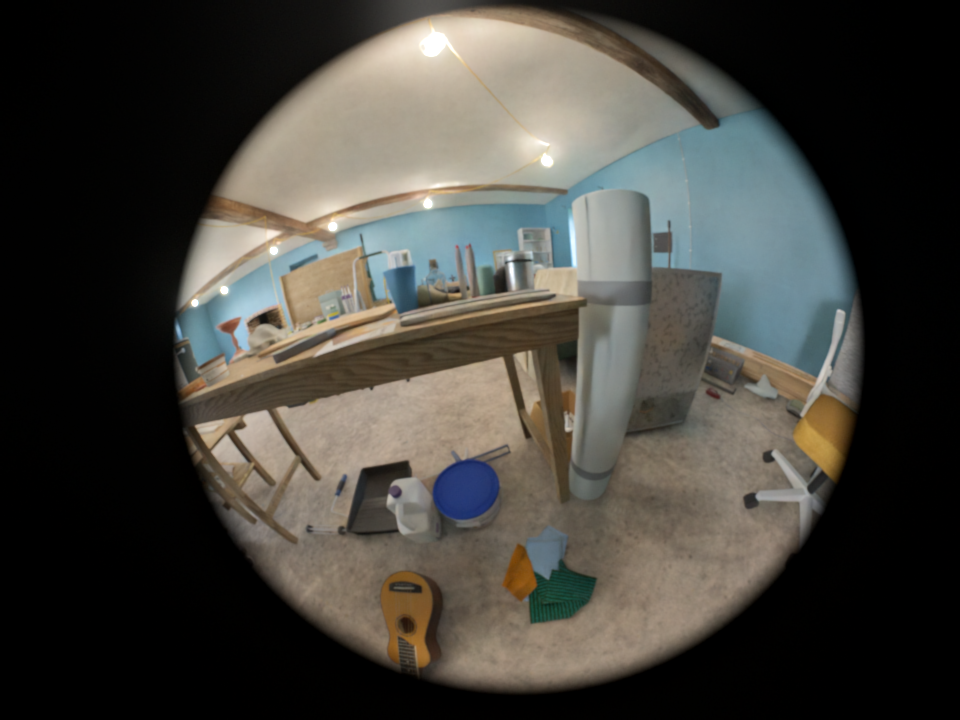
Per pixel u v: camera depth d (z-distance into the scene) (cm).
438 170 217.8
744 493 40.2
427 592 28.8
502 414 122.4
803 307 66.5
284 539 28.1
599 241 32.0
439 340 26.2
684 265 187.2
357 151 115.2
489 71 64.6
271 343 36.9
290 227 166.0
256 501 35.1
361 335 24.6
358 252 168.3
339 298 159.9
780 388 75.0
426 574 38.4
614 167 222.8
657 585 27.2
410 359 25.6
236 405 14.1
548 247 484.0
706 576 21.9
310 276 153.9
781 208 57.9
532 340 31.1
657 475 66.4
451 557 45.8
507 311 27.1
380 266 377.8
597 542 47.6
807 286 58.5
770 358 103.6
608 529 51.2
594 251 33.5
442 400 141.4
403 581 29.9
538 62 57.1
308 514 45.8
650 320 68.4
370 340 21.8
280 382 18.2
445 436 106.5
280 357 17.8
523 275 38.9
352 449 92.1
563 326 32.2
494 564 44.2
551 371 38.2
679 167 136.5
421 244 395.4
